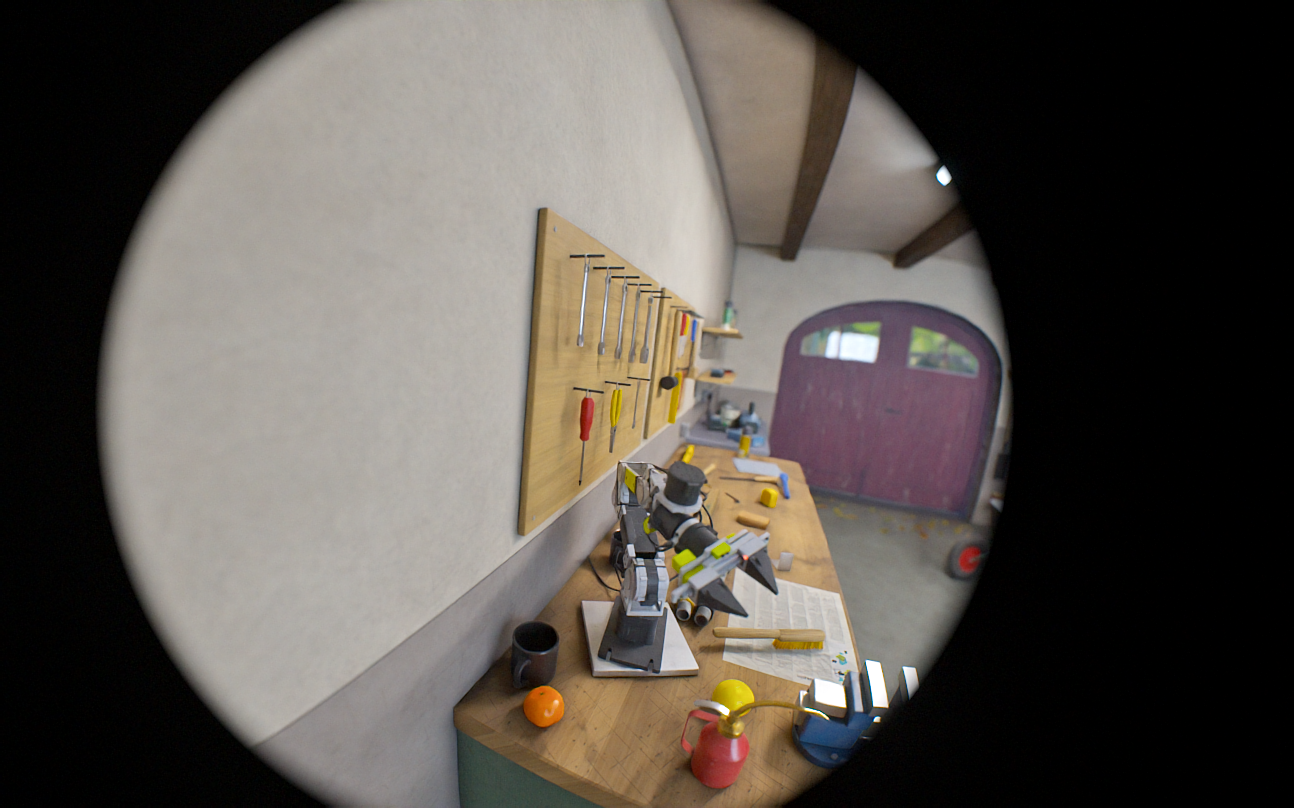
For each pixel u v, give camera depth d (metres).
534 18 0.552
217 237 0.267
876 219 2.870
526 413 0.720
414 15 0.368
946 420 3.820
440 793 0.645
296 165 0.309
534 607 0.895
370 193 0.380
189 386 0.268
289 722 0.366
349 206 0.362
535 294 0.681
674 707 0.677
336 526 0.407
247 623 0.325
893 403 4.064
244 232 0.284
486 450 0.635
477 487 0.628
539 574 0.891
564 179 0.722
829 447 4.442
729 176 2.581
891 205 2.526
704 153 1.972
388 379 0.442
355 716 0.451
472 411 0.587
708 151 2.076
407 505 0.497
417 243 0.446
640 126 1.047
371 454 0.436
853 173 2.192
